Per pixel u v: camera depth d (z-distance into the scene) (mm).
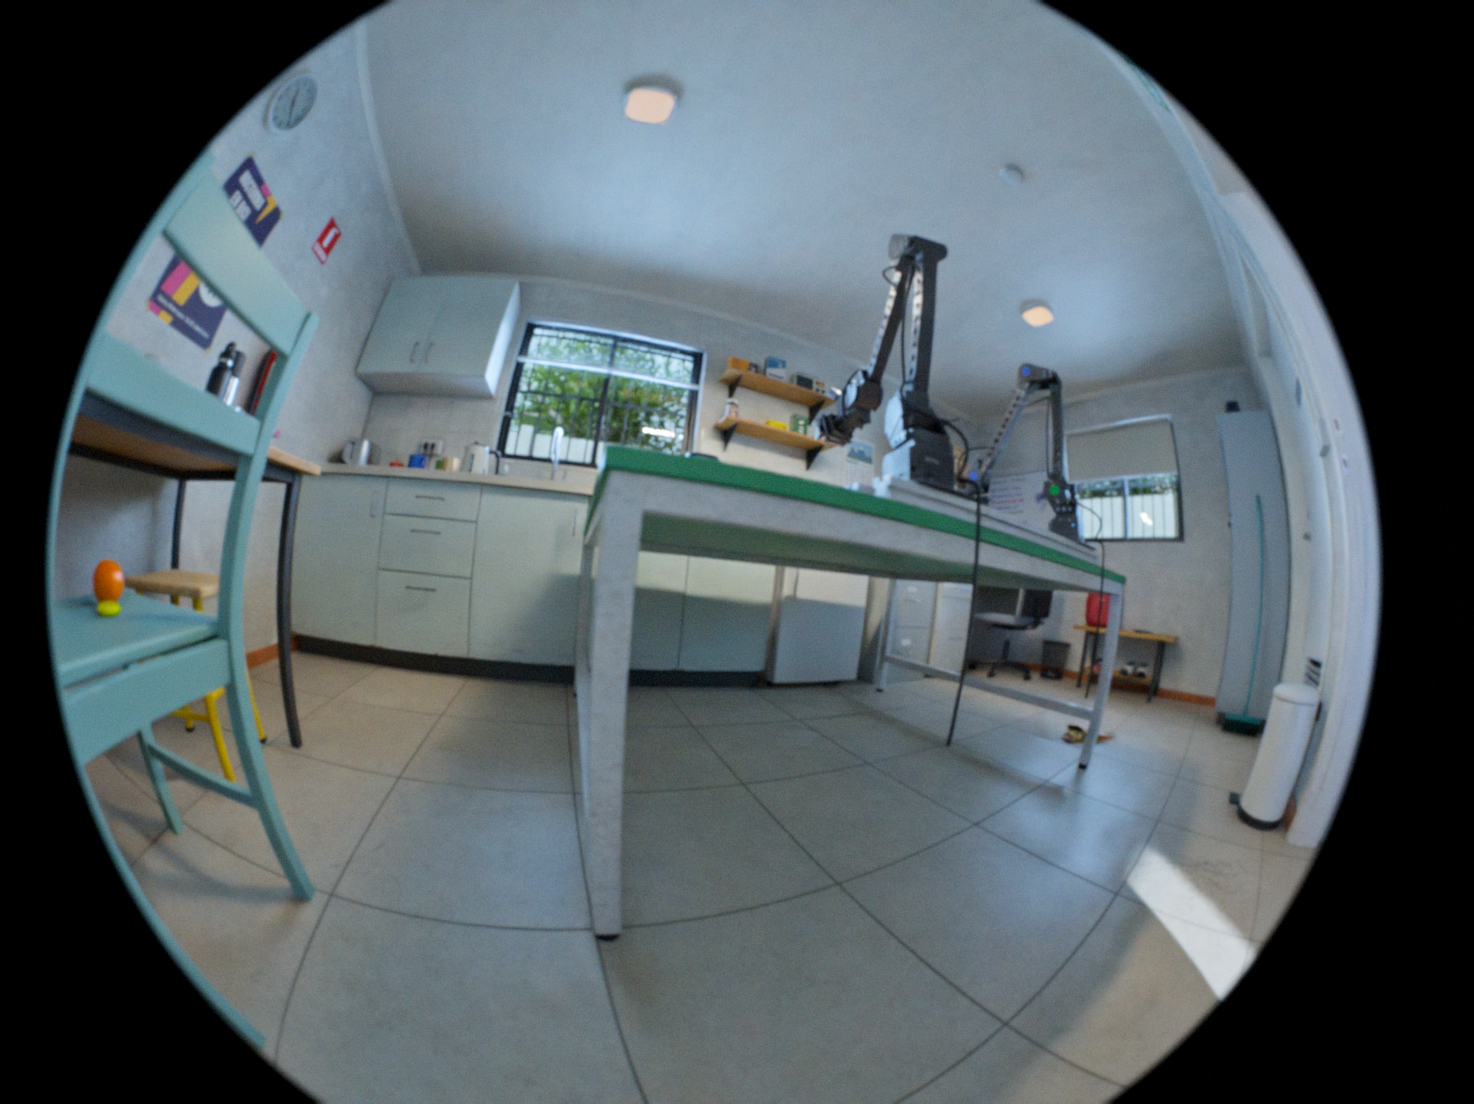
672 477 446
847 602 2181
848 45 428
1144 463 1856
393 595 1431
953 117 632
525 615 1646
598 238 1728
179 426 117
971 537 601
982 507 627
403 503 1433
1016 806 817
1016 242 1197
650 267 2017
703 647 1930
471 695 1392
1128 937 221
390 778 703
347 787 595
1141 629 1873
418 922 347
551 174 1189
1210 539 1327
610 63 576
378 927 295
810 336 2664
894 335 775
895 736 1437
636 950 426
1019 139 584
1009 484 3151
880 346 806
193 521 546
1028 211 960
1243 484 827
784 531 512
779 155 1099
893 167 1027
